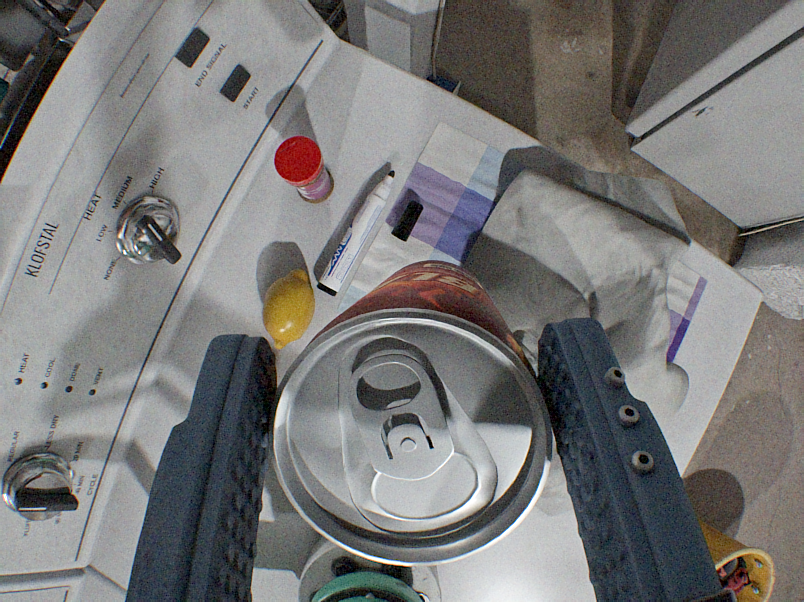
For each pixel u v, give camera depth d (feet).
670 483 0.204
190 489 0.200
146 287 1.281
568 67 4.657
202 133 1.229
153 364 1.410
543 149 1.560
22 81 4.238
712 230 4.750
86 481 1.305
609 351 0.273
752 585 3.758
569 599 1.556
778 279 4.031
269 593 1.485
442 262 0.609
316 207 1.510
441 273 0.461
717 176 4.109
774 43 2.295
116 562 1.445
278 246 1.501
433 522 0.294
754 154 3.449
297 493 0.286
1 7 2.943
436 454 0.280
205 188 1.320
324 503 0.294
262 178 1.499
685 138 3.876
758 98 2.839
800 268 3.591
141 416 1.454
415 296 0.296
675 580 0.167
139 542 0.179
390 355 0.271
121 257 1.173
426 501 0.291
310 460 0.289
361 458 0.289
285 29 1.285
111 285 1.177
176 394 1.473
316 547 1.435
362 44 2.827
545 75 4.639
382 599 1.170
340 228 1.515
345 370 0.280
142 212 1.131
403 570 1.358
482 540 0.284
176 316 1.422
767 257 4.269
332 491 0.292
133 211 1.132
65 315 1.081
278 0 1.213
